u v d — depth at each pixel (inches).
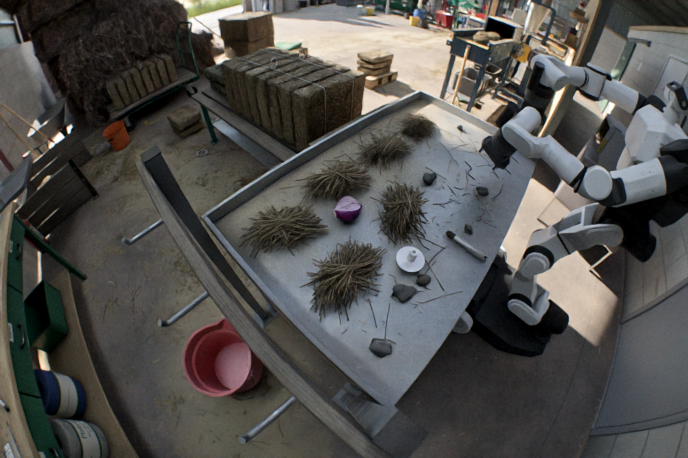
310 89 44.00
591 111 150.20
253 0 260.76
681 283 26.66
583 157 49.27
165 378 41.63
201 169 80.29
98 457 20.15
